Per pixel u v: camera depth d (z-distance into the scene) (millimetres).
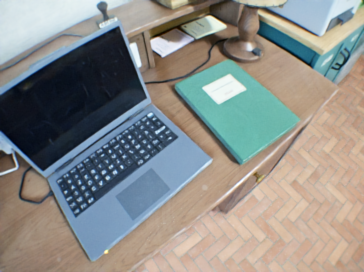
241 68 619
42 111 386
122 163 473
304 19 685
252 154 465
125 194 434
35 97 365
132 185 444
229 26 793
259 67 653
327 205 1118
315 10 630
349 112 1478
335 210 1098
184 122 547
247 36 623
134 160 475
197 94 567
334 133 1382
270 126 502
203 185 455
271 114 522
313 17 652
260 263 987
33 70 341
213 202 434
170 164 468
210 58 684
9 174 483
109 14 584
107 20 528
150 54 624
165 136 506
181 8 575
